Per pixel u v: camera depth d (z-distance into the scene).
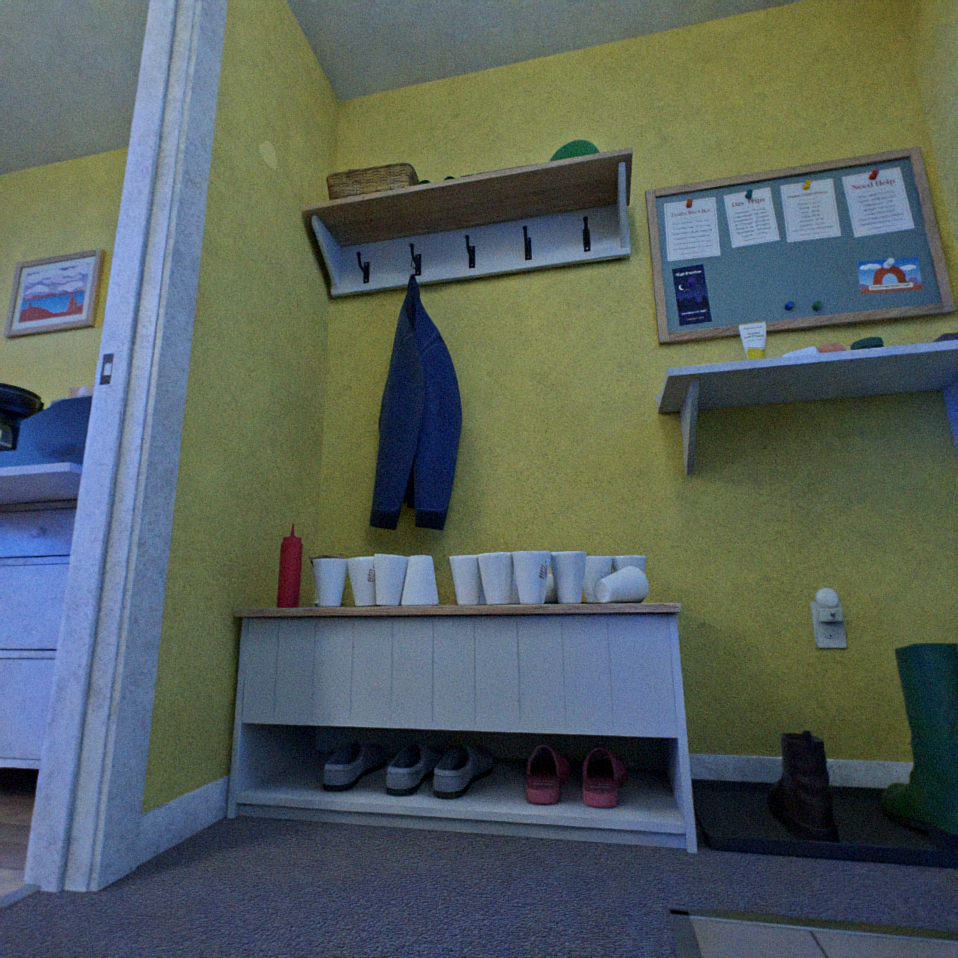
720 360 1.620
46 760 1.004
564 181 1.667
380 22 1.853
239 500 1.400
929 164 1.608
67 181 2.377
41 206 2.380
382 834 1.156
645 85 1.865
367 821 1.207
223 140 1.423
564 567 1.246
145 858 1.047
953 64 1.505
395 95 2.088
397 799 1.222
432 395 1.670
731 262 1.662
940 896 0.886
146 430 1.115
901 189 1.598
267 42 1.658
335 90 2.095
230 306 1.411
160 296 1.180
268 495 1.524
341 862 1.032
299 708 1.274
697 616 1.491
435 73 2.034
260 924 0.833
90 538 1.071
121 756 1.000
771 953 0.749
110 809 0.972
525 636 1.199
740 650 1.452
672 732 1.100
